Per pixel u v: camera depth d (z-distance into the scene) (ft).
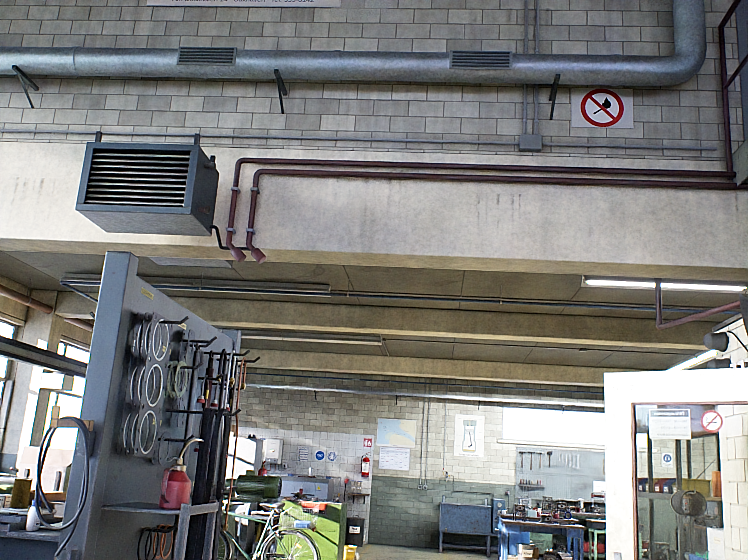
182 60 17.068
